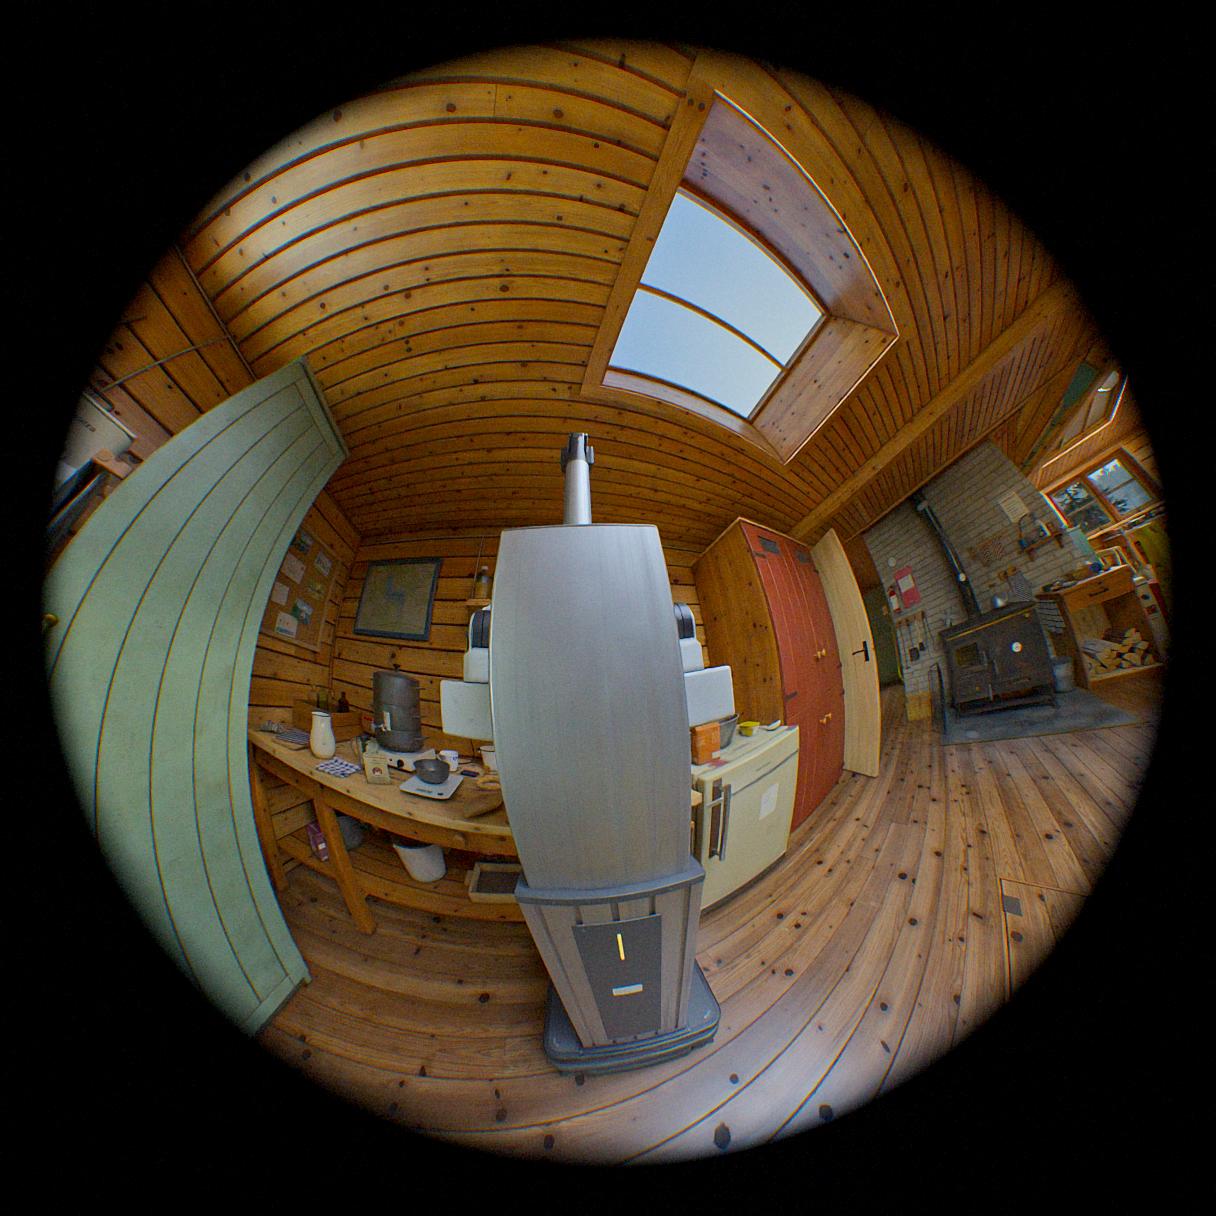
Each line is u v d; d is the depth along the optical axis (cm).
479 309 21.1
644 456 98.9
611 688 21.1
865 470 67.2
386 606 96.2
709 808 46.7
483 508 118.3
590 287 21.6
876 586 232.4
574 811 15.9
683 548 166.9
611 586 24.8
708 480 113.7
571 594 24.0
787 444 83.3
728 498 125.8
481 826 31.5
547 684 20.6
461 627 109.0
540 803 15.8
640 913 8.4
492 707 19.0
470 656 37.7
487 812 38.6
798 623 97.7
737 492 120.2
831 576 126.8
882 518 120.8
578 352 46.7
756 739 71.3
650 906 9.3
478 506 115.8
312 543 50.2
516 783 16.4
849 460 70.2
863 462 65.8
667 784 17.7
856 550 201.0
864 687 84.5
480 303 19.1
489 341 34.3
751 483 111.1
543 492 116.2
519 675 20.5
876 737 59.9
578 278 18.1
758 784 52.5
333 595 74.5
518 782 16.5
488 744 91.2
